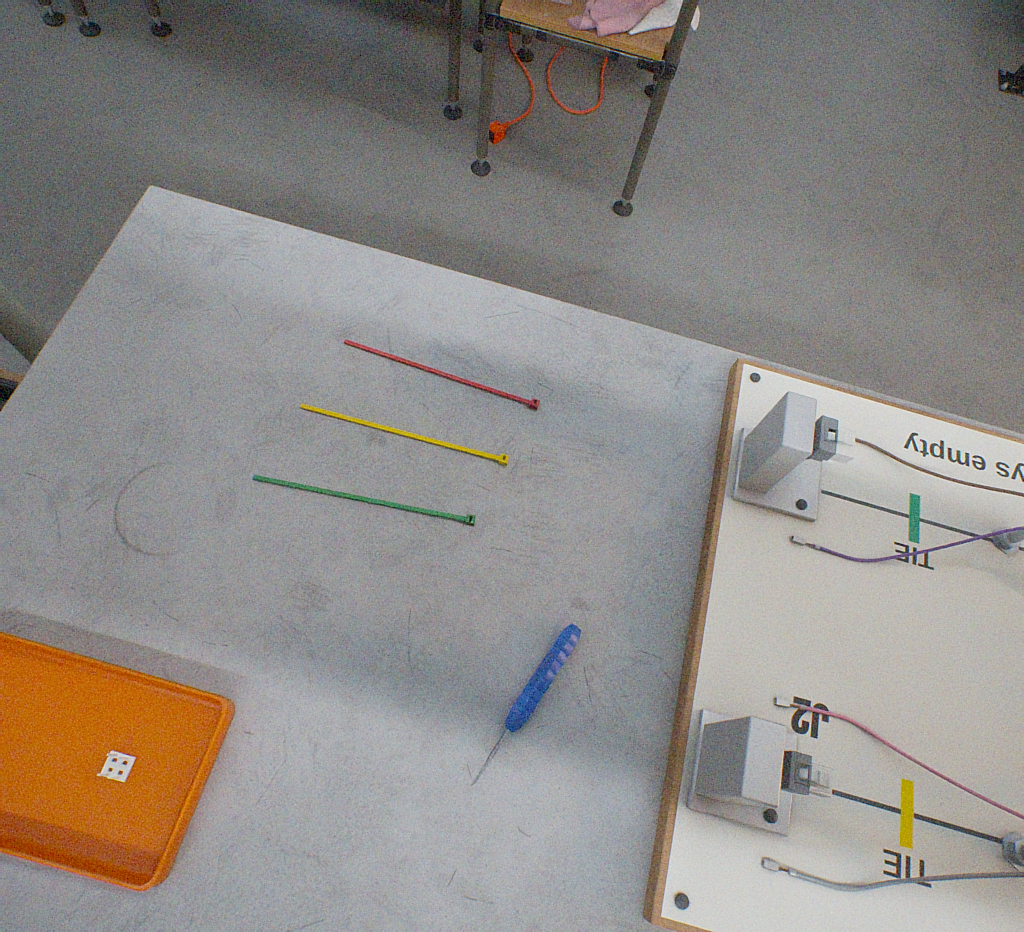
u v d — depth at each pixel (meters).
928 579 0.475
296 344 0.515
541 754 0.423
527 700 0.422
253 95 1.754
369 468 0.483
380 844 0.395
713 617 0.449
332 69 1.819
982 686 0.450
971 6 2.231
